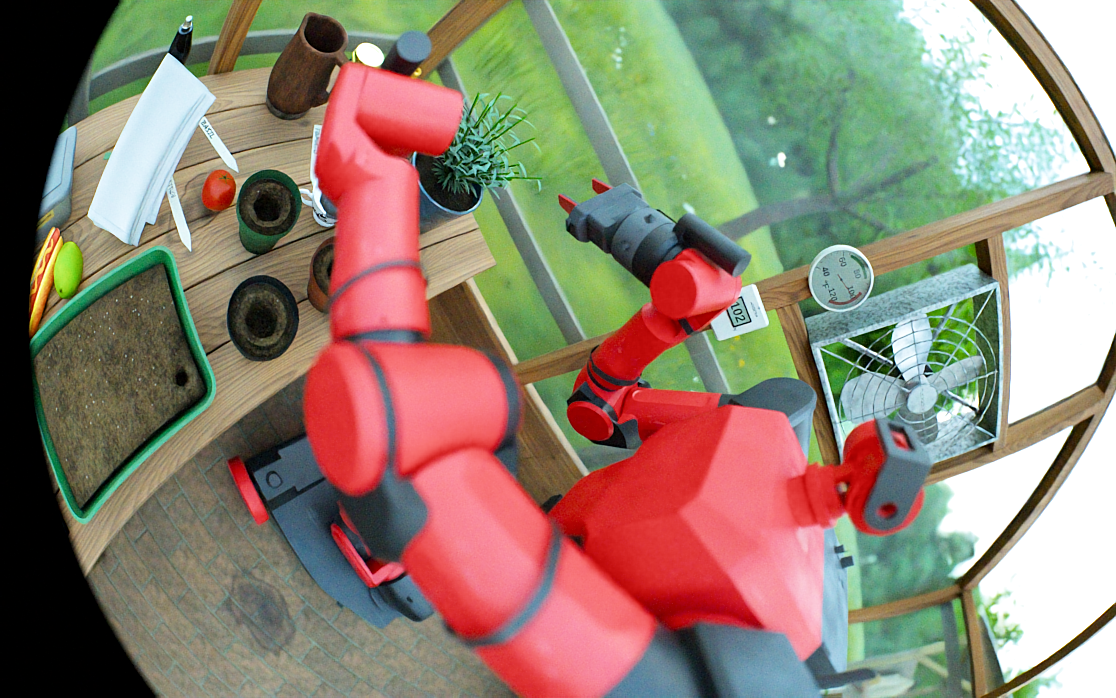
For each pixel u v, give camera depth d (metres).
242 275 0.344
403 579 0.742
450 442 0.188
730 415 0.382
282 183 0.365
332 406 0.144
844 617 0.315
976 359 0.665
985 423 0.734
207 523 0.445
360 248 0.199
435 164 0.579
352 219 0.201
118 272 0.115
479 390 0.215
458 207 0.647
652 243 0.461
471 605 0.137
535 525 0.184
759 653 0.164
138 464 0.110
